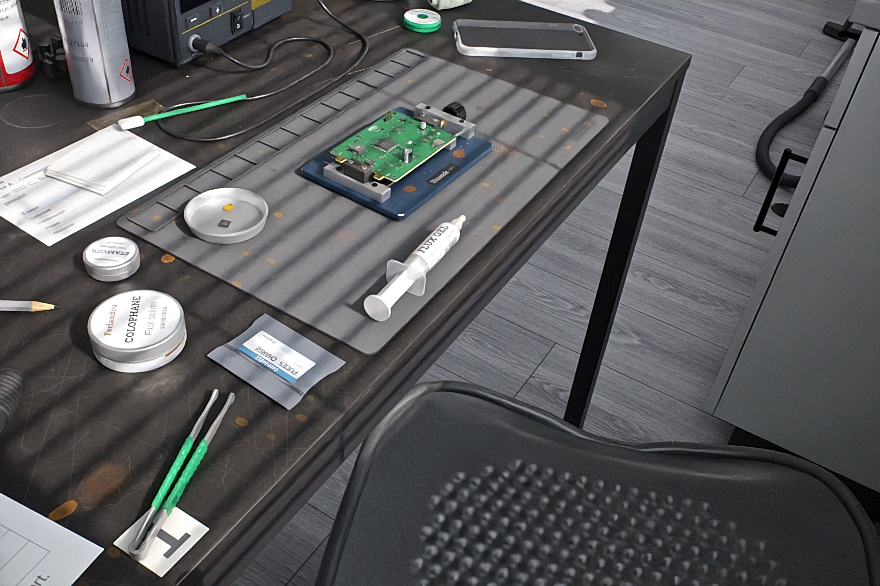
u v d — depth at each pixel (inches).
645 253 76.59
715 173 87.97
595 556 31.24
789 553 31.29
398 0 41.76
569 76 37.03
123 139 29.87
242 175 28.97
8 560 17.87
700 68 106.69
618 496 33.16
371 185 28.07
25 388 21.41
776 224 81.80
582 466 33.98
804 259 48.92
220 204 27.60
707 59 108.87
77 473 19.64
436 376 63.03
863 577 30.14
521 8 42.26
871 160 44.04
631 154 89.47
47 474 19.55
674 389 64.02
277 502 20.63
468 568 30.47
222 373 22.33
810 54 112.69
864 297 48.20
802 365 52.71
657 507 32.86
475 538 31.27
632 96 36.10
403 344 23.70
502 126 33.05
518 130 32.92
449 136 30.22
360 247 26.63
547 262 74.43
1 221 26.34
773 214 83.07
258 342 22.98
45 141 29.88
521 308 69.56
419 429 33.75
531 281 72.28
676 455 35.53
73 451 20.09
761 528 32.13
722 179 87.19
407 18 39.17
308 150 30.61
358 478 31.29
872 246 46.41
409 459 32.76
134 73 34.08
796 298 50.50
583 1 120.13
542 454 34.20
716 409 58.16
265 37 37.49
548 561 30.95
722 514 32.66
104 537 18.46
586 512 32.56
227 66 35.17
